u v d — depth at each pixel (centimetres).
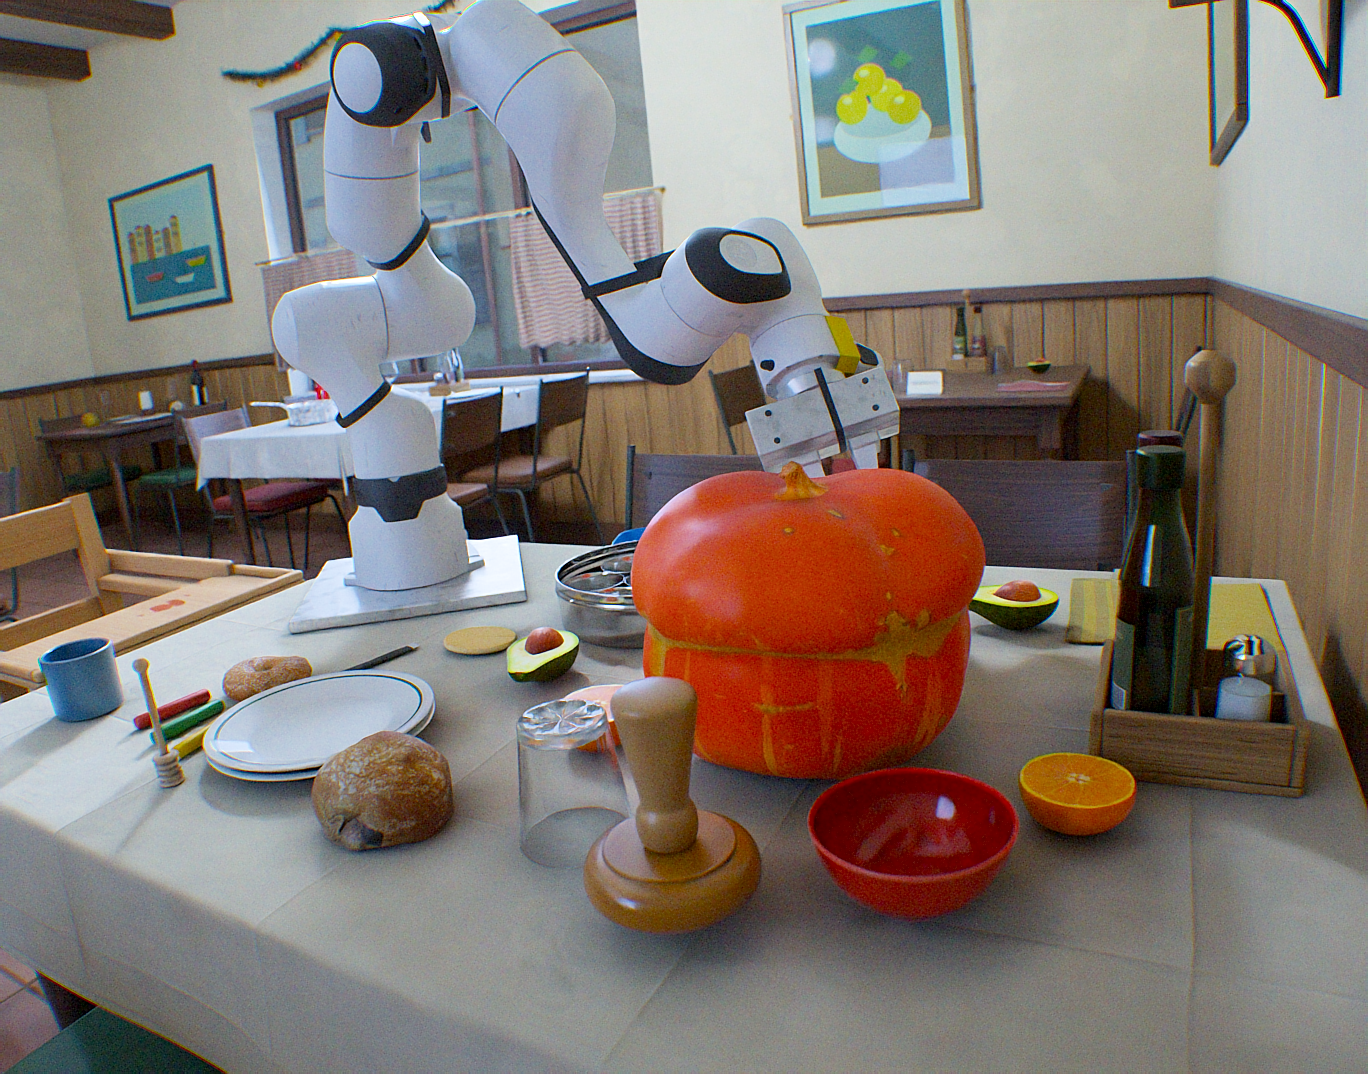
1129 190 290.3
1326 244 93.9
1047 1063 38.2
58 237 571.4
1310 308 94.7
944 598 58.1
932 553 58.8
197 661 101.2
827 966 46.4
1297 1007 38.9
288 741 75.6
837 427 86.6
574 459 425.3
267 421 521.5
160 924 59.6
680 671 61.6
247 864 60.2
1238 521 194.4
